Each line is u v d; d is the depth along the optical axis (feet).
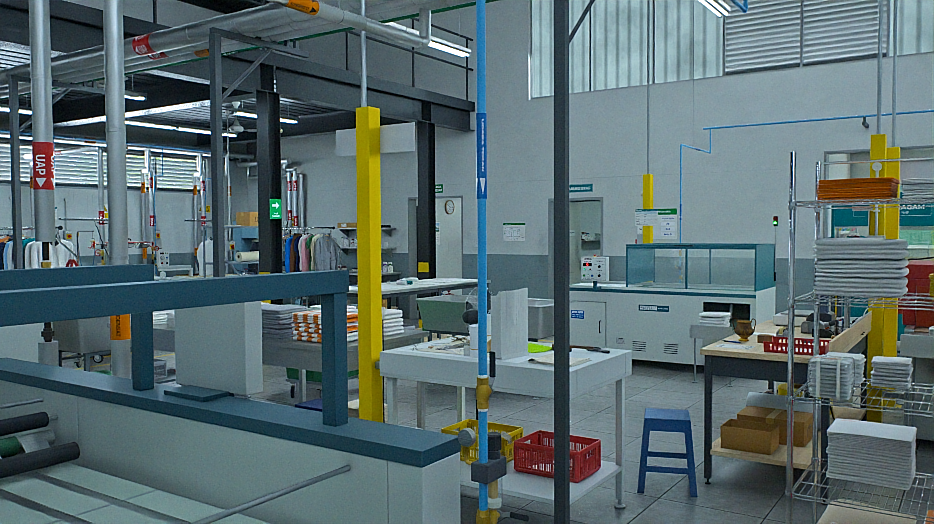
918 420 18.326
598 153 38.717
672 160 36.624
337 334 6.794
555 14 11.804
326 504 6.639
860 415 18.520
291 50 18.077
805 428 15.847
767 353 14.996
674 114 36.494
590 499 14.907
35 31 10.566
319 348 15.212
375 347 14.698
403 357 14.120
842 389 10.133
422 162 39.421
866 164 45.529
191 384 8.458
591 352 14.201
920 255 44.156
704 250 35.927
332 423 6.815
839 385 10.112
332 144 48.775
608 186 38.480
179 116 44.236
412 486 6.103
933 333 16.398
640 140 37.471
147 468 8.076
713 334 25.685
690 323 27.933
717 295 27.352
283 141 51.222
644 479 15.241
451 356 13.835
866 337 19.044
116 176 9.851
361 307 14.692
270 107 30.992
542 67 40.995
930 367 18.151
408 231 45.581
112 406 8.396
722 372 15.528
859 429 11.055
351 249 48.187
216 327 8.188
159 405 7.910
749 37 34.746
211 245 46.354
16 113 21.089
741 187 34.898
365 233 14.571
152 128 47.207
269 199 30.617
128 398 8.212
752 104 34.507
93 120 38.000
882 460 10.635
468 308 18.157
